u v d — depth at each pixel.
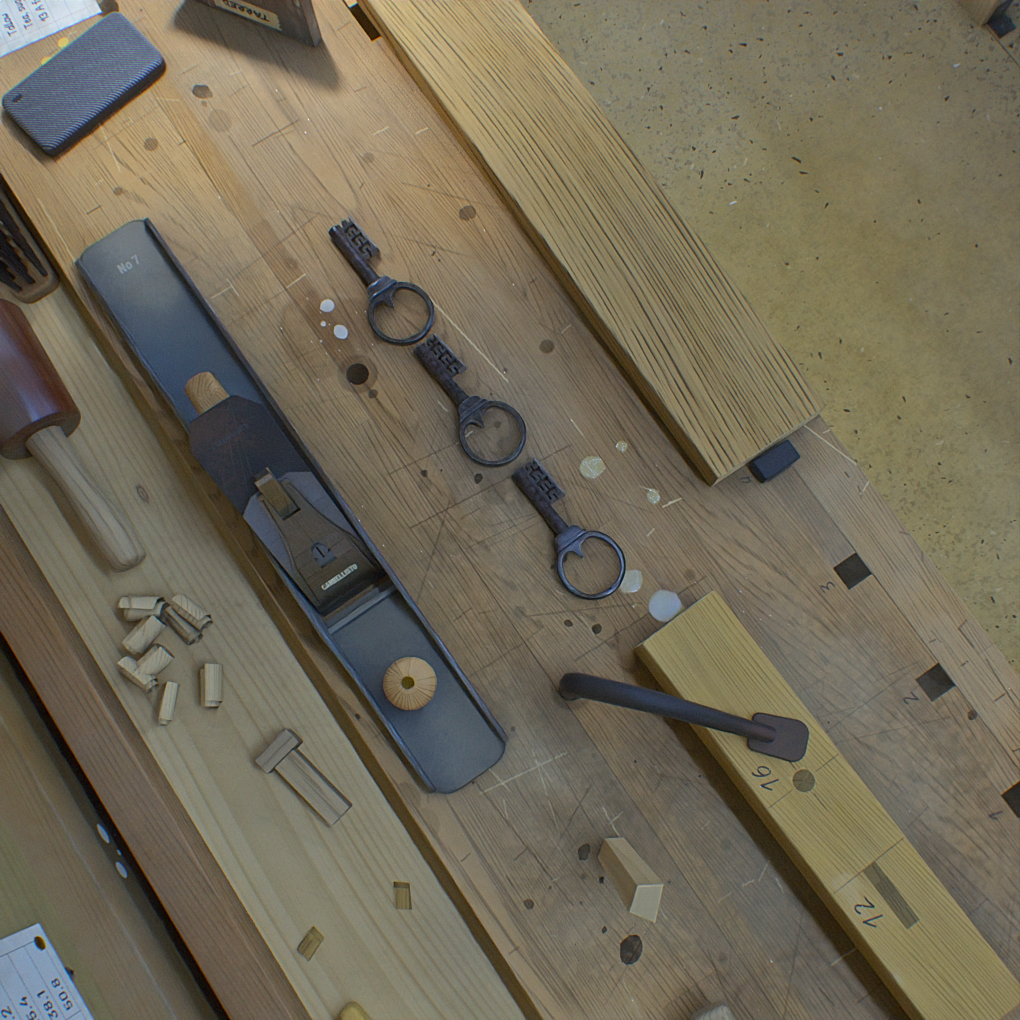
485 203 0.888
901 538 0.837
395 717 0.800
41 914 0.617
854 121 1.878
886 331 1.803
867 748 0.806
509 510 0.838
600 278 0.840
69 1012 0.578
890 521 0.840
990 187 1.857
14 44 0.910
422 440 0.848
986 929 0.782
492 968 0.808
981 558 1.730
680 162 1.858
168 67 0.908
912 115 1.881
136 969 0.726
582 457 0.847
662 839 0.791
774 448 0.834
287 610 0.821
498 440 0.848
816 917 0.782
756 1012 0.769
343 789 0.832
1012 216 1.847
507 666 0.814
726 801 0.797
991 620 1.711
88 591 0.859
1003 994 0.717
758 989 0.772
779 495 0.843
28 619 0.817
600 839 0.791
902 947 0.722
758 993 0.771
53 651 0.812
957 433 1.770
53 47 0.911
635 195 0.854
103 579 0.861
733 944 0.778
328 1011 0.801
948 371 1.791
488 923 0.778
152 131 0.897
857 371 1.789
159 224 0.881
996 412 1.778
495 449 0.847
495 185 0.876
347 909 0.815
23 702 0.825
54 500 0.873
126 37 0.895
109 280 0.865
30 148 0.892
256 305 0.868
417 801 0.794
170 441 0.884
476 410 0.841
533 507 0.838
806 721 0.750
